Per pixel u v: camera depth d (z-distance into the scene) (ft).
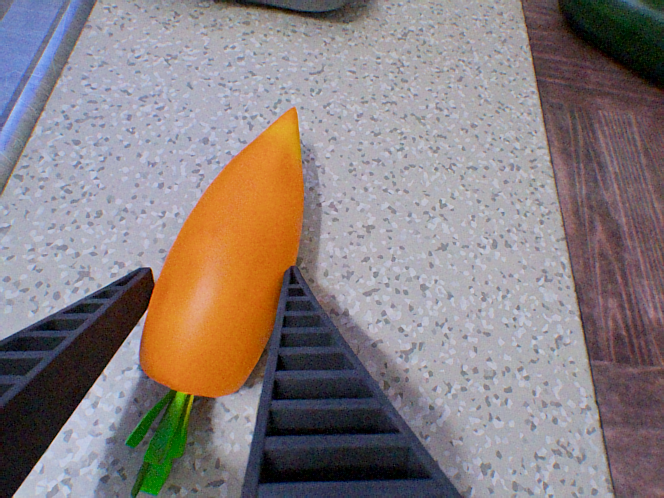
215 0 0.707
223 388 0.371
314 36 0.703
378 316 0.511
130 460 0.412
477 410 0.479
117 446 0.416
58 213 0.509
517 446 0.469
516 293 0.550
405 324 0.511
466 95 0.694
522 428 0.478
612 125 0.707
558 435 0.480
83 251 0.494
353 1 0.756
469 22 0.777
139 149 0.563
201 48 0.656
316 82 0.660
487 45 0.756
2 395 0.244
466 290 0.542
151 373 0.361
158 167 0.556
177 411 0.375
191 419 0.435
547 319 0.541
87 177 0.535
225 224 0.383
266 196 0.406
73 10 0.634
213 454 0.424
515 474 0.456
